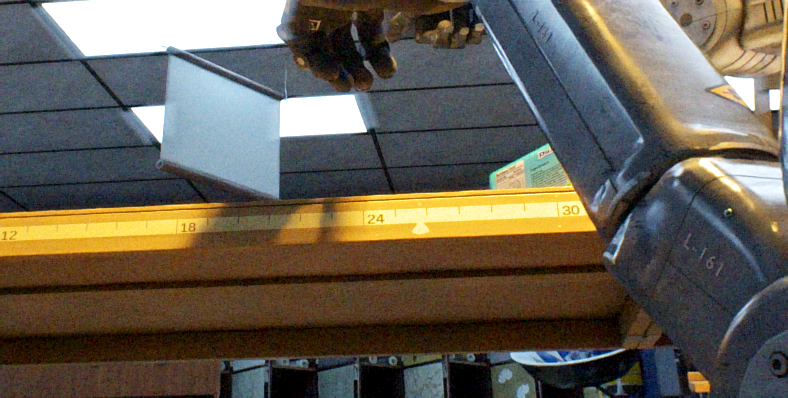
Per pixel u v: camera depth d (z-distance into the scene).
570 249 1.033
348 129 6.002
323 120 5.876
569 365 3.379
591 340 1.326
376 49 0.934
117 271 1.101
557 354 3.740
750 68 1.051
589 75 0.506
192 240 0.890
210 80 4.610
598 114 0.494
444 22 1.446
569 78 0.521
